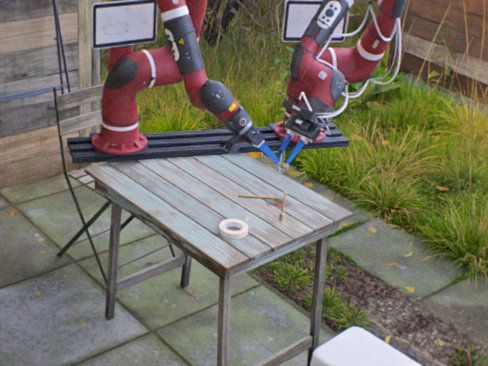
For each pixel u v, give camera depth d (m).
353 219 4.378
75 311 3.495
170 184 3.055
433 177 4.787
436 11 5.701
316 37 2.867
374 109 5.624
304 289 3.782
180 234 2.758
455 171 4.933
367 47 3.138
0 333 3.330
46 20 4.063
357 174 4.604
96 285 3.669
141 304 3.577
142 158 3.207
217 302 3.640
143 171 3.127
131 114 3.135
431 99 5.668
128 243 3.993
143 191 2.992
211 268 2.714
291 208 2.976
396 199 4.478
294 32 3.227
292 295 3.733
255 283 3.788
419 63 5.919
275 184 3.126
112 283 3.369
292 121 2.857
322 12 2.890
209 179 3.116
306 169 4.812
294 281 3.822
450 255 4.083
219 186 3.074
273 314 3.594
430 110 5.487
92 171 3.092
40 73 4.156
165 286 3.708
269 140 3.433
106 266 3.805
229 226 2.827
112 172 3.099
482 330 3.622
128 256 3.892
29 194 4.316
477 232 4.193
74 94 3.503
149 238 4.045
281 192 3.075
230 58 6.227
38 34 4.065
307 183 4.684
